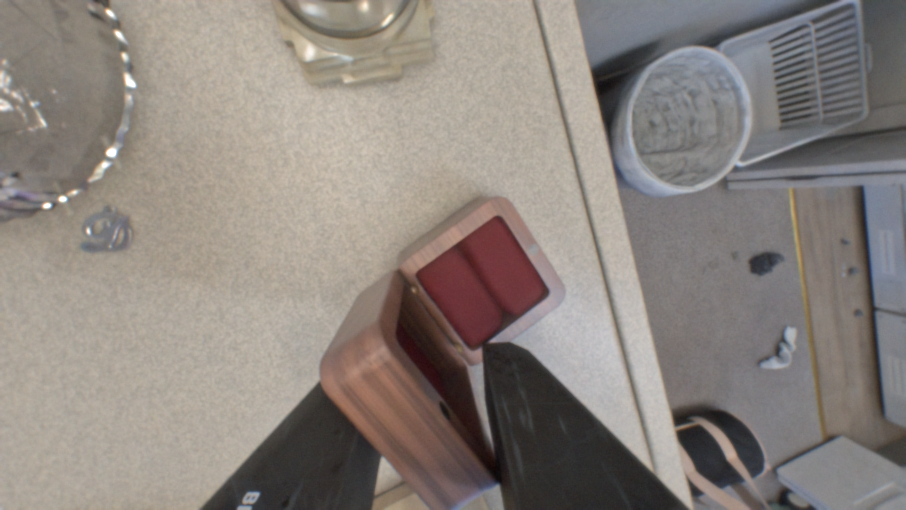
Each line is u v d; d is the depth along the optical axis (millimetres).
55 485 148
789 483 1421
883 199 1259
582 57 156
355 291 156
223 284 146
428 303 131
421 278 131
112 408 147
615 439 70
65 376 142
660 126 977
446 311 134
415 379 75
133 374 146
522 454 68
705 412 1372
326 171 146
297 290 152
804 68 1109
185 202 139
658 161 949
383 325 78
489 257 132
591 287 174
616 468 64
